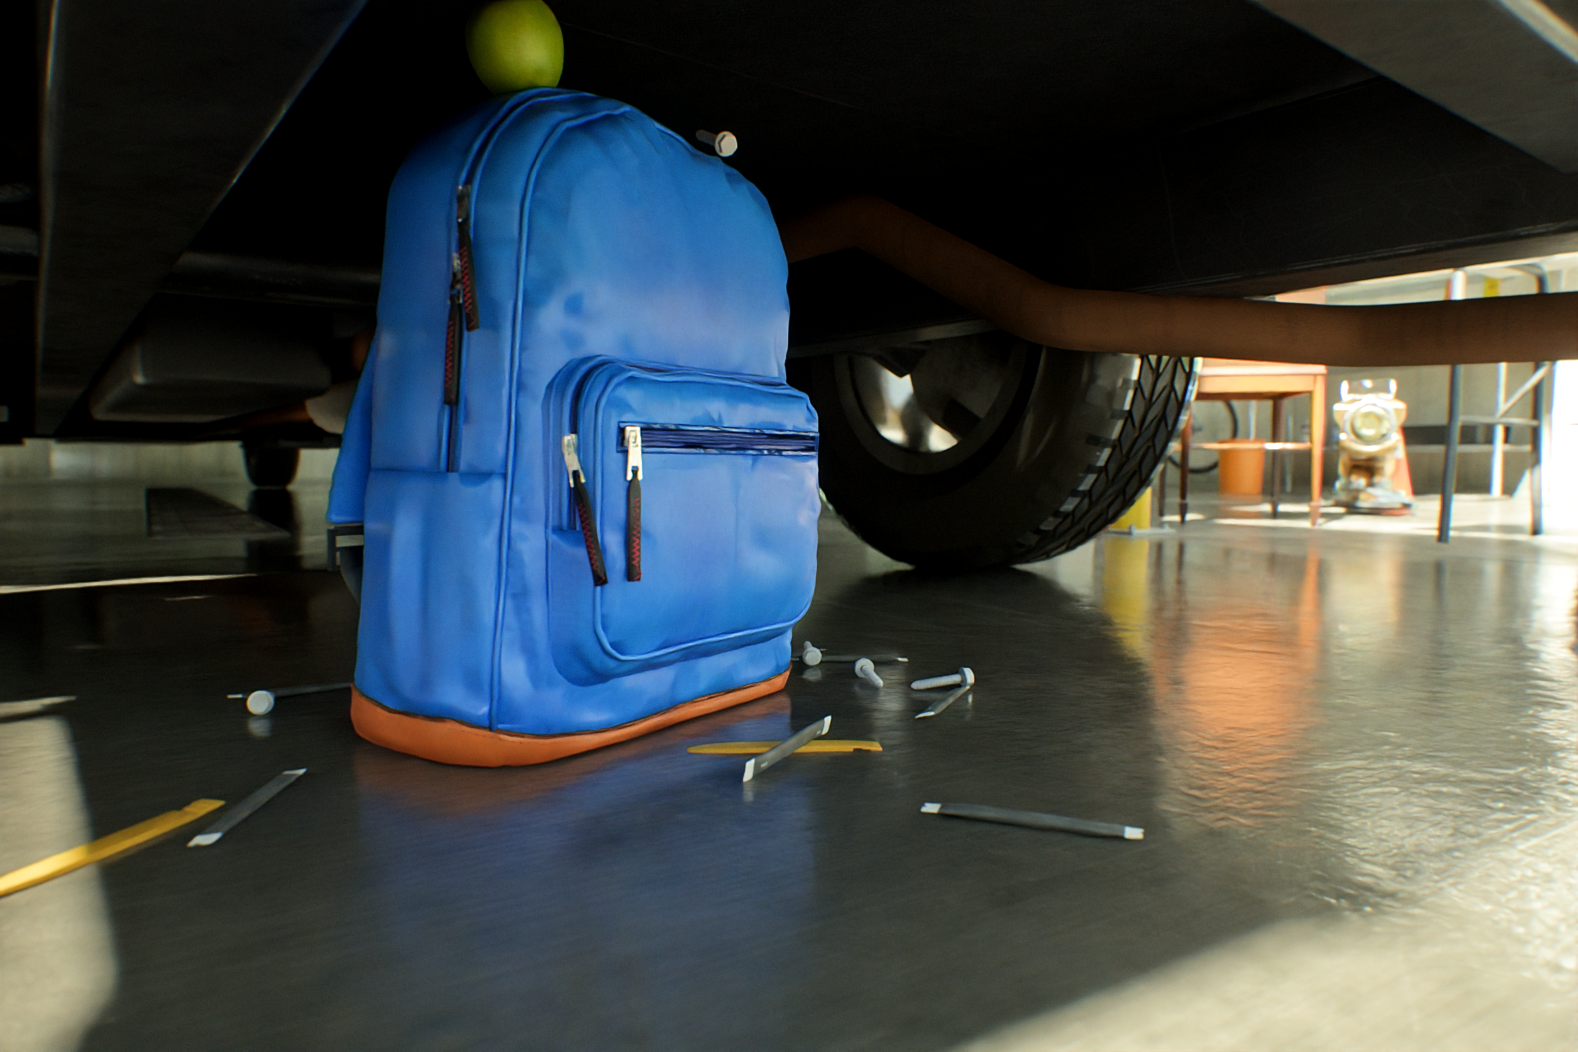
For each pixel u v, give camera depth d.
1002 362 1.755
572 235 0.602
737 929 0.399
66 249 0.823
